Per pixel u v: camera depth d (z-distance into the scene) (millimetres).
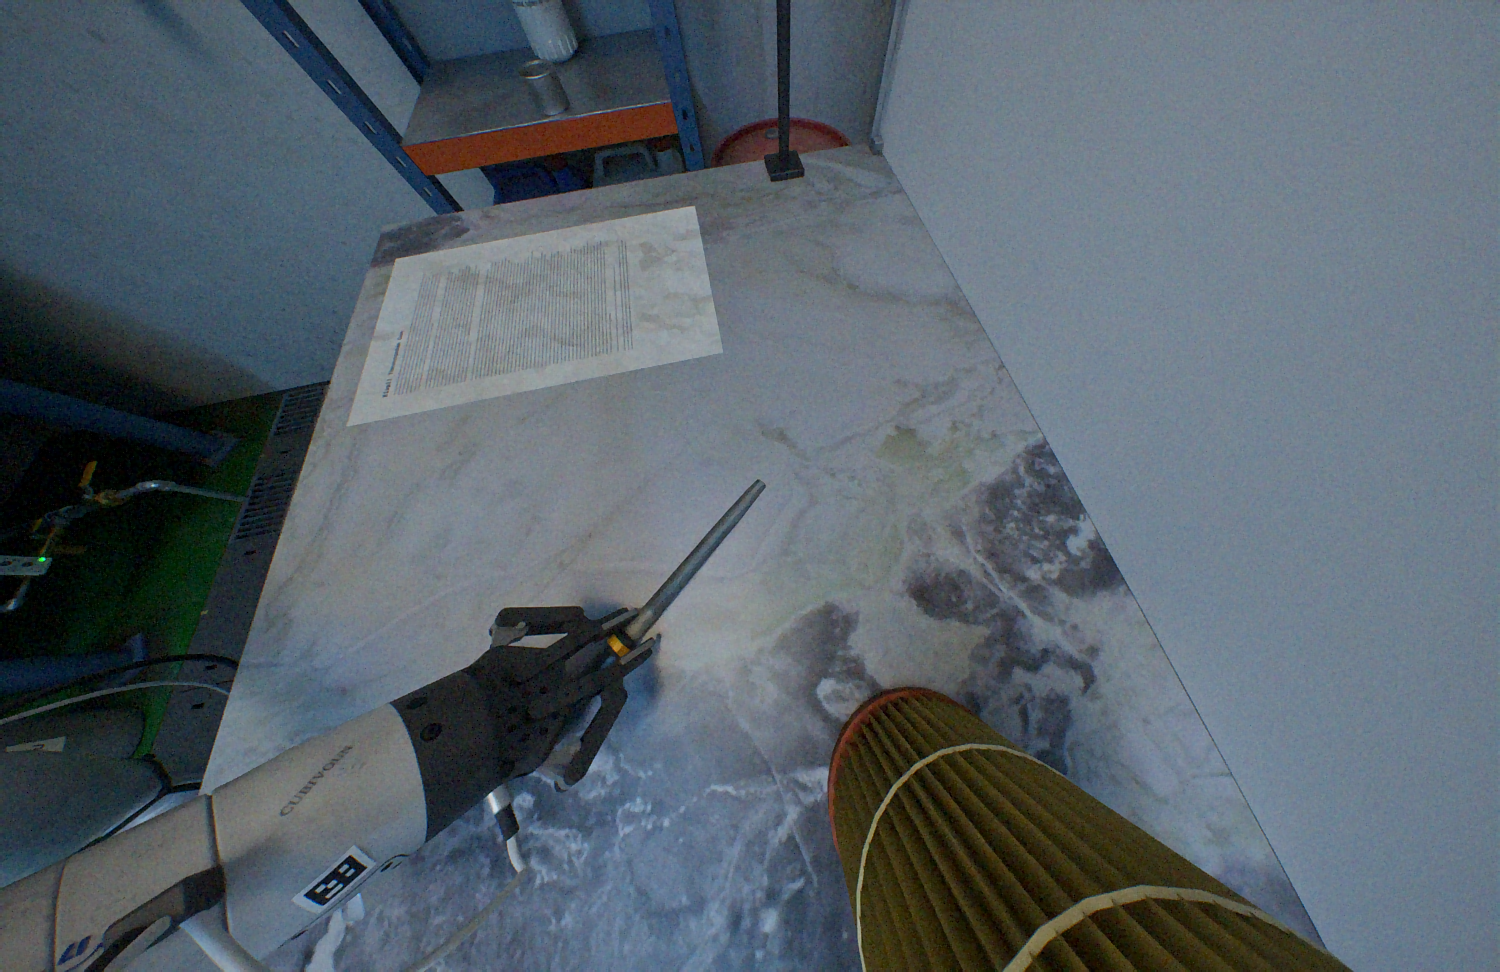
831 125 955
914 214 528
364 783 148
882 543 347
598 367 440
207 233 878
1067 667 302
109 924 103
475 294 496
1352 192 168
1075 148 289
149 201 800
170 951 107
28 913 99
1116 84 252
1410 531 172
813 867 260
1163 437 271
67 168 724
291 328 1155
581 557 352
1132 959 91
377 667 320
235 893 118
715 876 260
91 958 99
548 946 248
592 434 404
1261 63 186
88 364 1112
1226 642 257
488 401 427
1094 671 300
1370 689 194
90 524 1185
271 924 124
